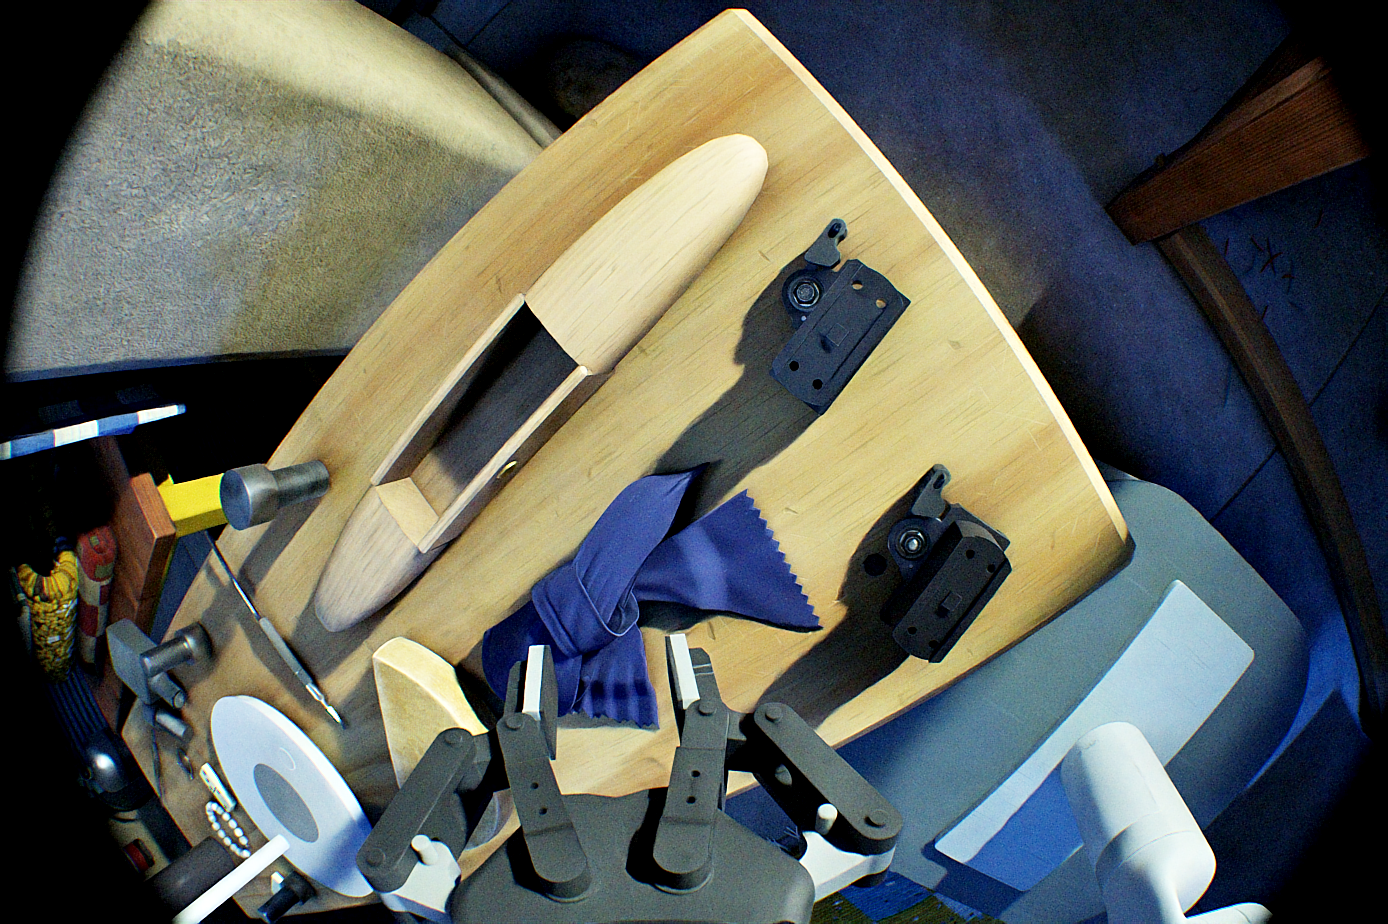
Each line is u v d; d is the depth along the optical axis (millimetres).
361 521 268
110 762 966
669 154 248
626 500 247
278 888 406
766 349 251
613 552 245
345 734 339
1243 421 676
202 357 407
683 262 225
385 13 803
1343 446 630
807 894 117
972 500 242
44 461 430
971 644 249
